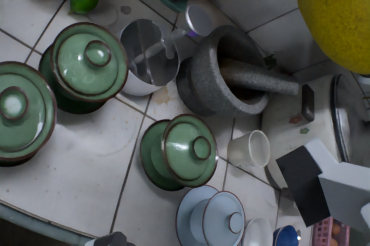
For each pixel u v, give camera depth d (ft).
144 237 1.339
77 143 1.225
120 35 1.293
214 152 1.460
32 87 0.923
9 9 1.088
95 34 1.165
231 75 1.559
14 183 0.998
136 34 1.361
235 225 1.371
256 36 2.369
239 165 1.819
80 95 1.051
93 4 1.283
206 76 1.426
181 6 1.842
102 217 1.224
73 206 1.148
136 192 1.369
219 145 1.828
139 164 1.415
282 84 1.556
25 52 1.126
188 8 1.113
